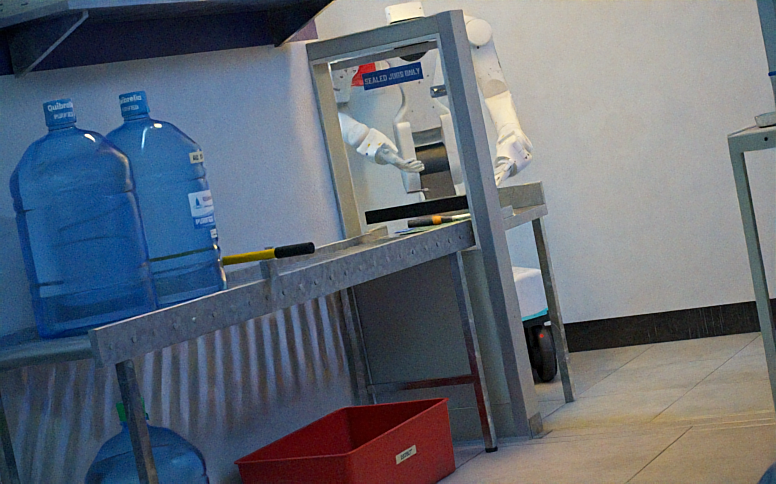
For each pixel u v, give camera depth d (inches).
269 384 175.07
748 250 146.51
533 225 199.98
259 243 177.15
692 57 221.96
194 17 172.38
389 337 191.58
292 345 179.98
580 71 229.94
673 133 224.88
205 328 138.94
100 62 157.74
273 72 184.21
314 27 193.25
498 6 234.35
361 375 188.60
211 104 172.90
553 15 230.58
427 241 175.40
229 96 175.99
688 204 225.40
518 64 234.23
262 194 178.93
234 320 142.76
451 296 186.91
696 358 213.22
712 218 224.07
